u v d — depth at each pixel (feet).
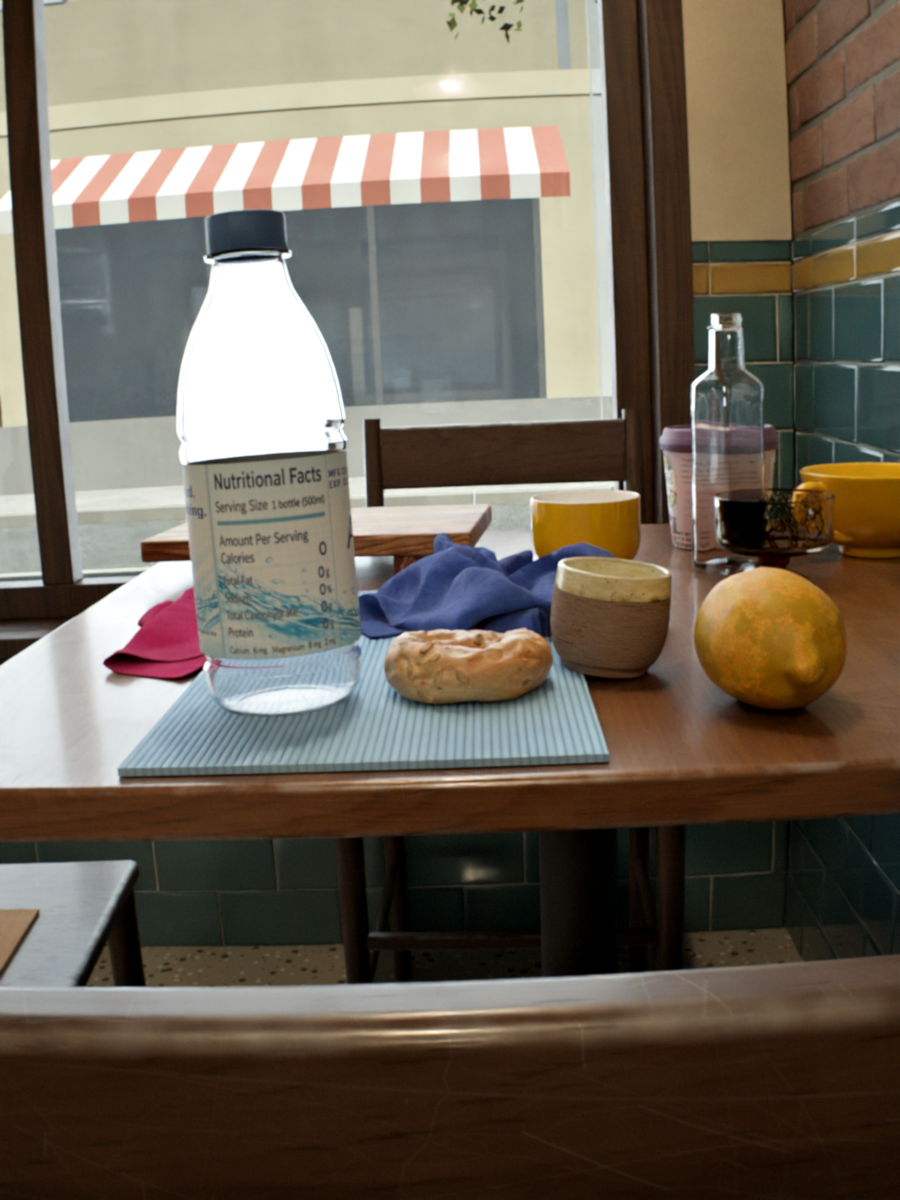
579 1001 0.532
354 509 4.005
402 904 5.861
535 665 2.107
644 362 6.015
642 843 5.685
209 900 6.352
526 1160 0.530
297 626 1.988
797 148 5.373
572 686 2.178
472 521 3.573
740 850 6.222
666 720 1.999
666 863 4.322
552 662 2.355
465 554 2.751
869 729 1.891
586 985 0.545
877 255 4.380
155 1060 0.522
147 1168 0.533
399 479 5.509
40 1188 0.537
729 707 2.052
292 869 6.302
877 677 2.187
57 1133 0.530
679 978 0.546
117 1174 0.534
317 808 1.777
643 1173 0.531
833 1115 0.525
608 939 3.142
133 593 3.392
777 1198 0.534
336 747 1.889
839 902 5.251
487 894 6.303
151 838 1.796
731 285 5.659
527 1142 0.528
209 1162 0.532
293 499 1.957
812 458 5.481
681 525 3.700
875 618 2.664
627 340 5.996
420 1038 0.520
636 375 6.029
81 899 3.581
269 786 1.779
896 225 4.144
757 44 5.427
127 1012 0.535
